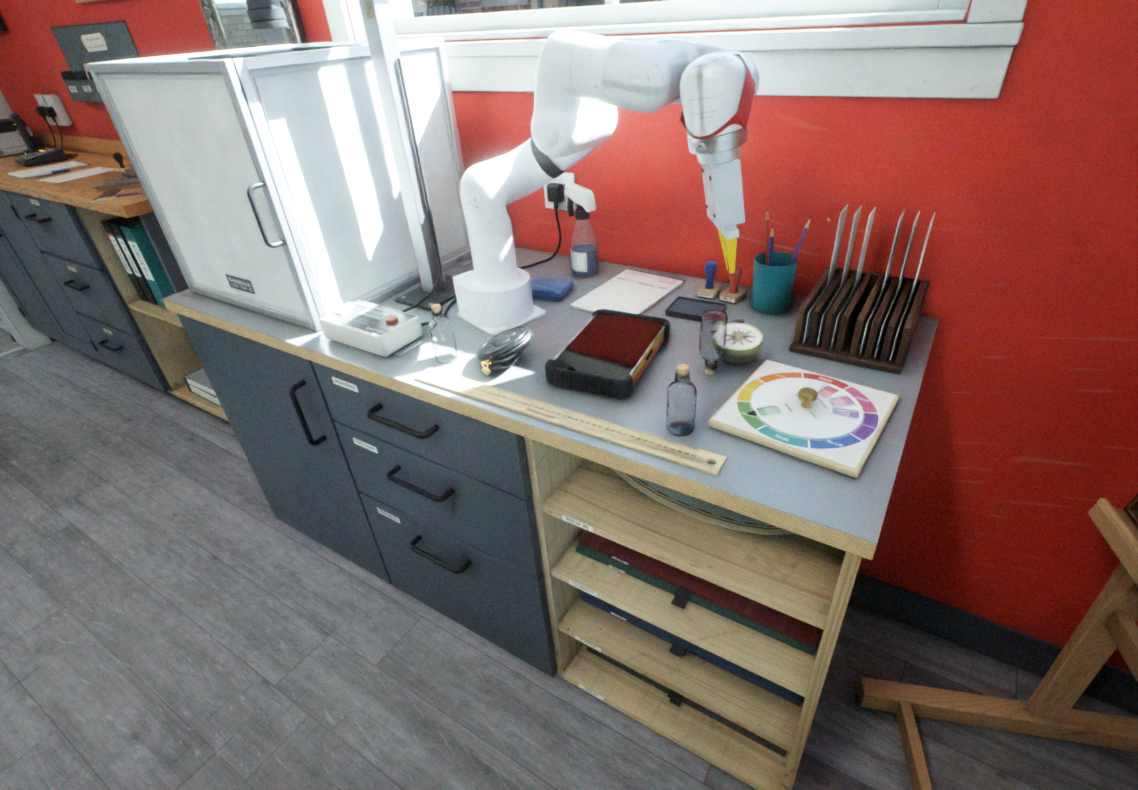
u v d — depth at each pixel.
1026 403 1.050
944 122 0.912
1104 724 1.162
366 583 1.632
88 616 1.591
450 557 1.230
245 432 1.500
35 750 1.298
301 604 1.585
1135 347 0.926
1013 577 1.230
